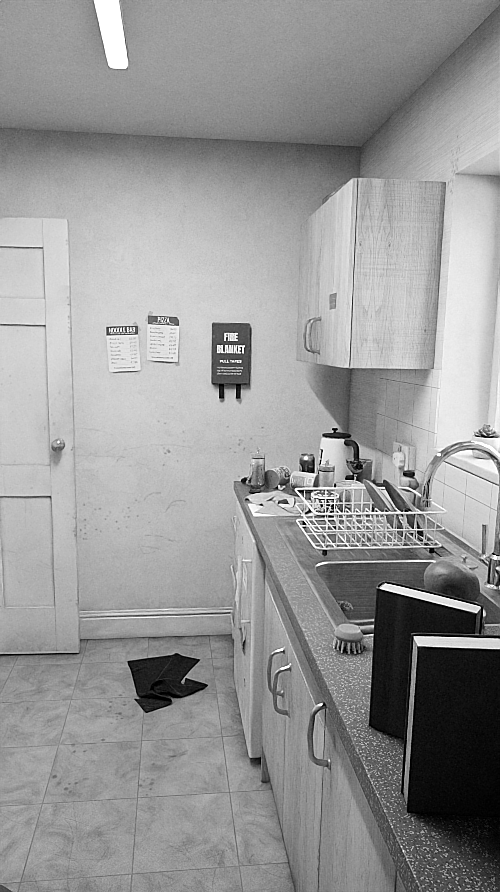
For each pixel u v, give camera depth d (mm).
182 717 2542
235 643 2689
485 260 2036
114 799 2081
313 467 2629
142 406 3046
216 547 3203
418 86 2261
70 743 2366
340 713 1003
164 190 2896
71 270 2909
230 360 3015
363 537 1936
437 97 2110
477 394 2108
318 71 2151
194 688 2723
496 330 2062
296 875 1552
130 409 3042
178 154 2877
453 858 722
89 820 1988
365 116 2567
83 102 2468
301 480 2474
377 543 1799
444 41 1925
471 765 776
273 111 2529
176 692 2677
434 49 1978
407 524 2008
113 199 2878
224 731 2455
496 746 771
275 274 3012
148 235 2920
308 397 3127
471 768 777
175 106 2493
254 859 1848
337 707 1020
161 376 3033
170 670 2873
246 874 1796
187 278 2971
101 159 2845
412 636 789
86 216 2878
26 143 2801
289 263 3010
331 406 3147
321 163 2951
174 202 2909
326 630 1293
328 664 1156
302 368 3100
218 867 1818
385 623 932
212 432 3104
